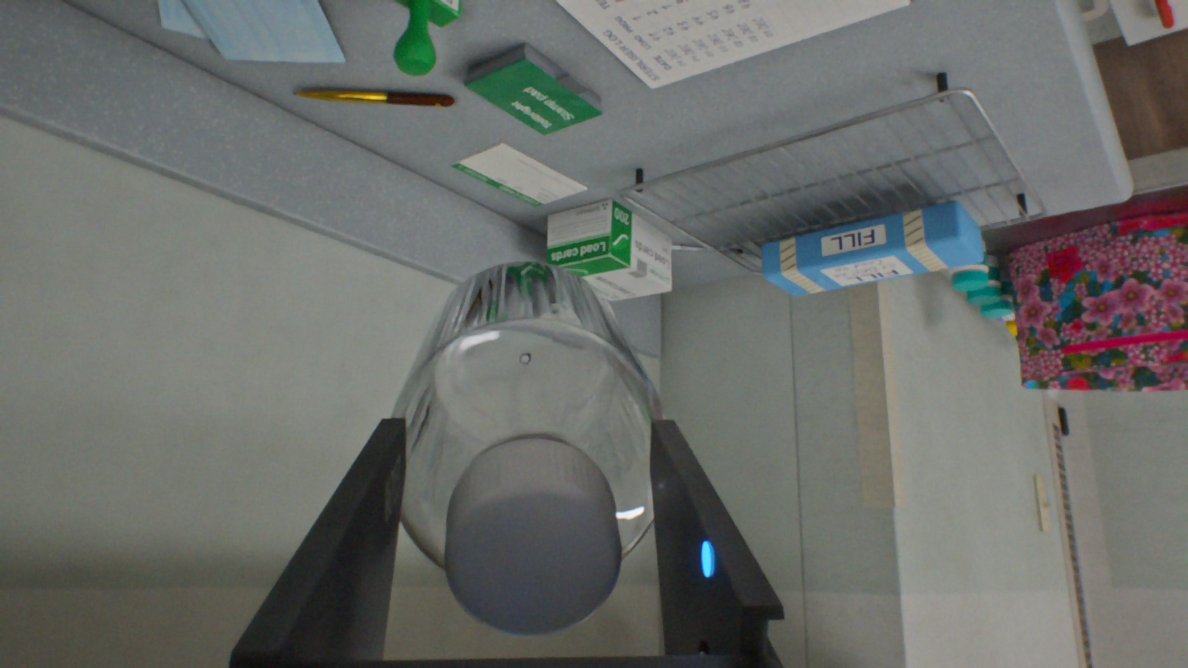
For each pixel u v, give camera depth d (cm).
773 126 76.6
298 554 10.0
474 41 65.2
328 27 62.9
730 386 115.7
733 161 83.4
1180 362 98.3
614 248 91.6
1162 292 99.6
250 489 69.2
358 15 62.4
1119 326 101.5
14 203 58.5
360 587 11.8
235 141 71.0
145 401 63.5
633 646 107.7
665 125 76.9
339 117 76.9
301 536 72.3
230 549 67.0
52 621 56.3
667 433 15.4
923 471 109.9
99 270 62.4
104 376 61.5
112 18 63.5
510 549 13.4
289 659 8.3
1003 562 137.5
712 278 117.3
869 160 82.4
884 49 64.8
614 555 13.6
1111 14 166.8
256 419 70.6
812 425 107.1
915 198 90.5
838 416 105.4
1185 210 101.0
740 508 110.2
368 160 82.5
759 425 111.6
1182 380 109.0
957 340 136.6
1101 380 114.0
